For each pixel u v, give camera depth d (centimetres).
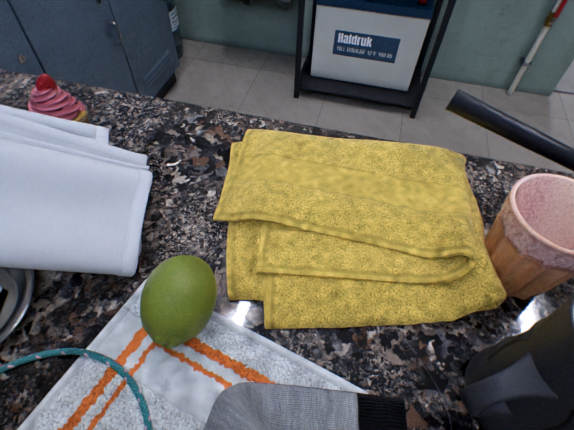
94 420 28.1
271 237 36.6
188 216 40.5
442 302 33.1
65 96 44.2
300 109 194.8
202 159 45.9
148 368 30.5
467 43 195.8
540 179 32.0
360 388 30.2
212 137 48.3
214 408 26.9
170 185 43.2
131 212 34.5
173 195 42.3
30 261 29.9
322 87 194.3
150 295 28.2
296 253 35.6
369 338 32.7
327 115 192.1
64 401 28.9
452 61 204.6
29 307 33.9
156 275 29.0
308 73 202.0
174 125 49.7
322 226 36.8
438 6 182.5
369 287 34.0
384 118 191.4
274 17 211.7
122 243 33.9
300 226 36.8
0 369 30.1
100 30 137.5
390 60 182.7
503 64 199.0
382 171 40.7
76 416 28.3
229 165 44.2
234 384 29.8
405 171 40.7
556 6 169.6
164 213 40.7
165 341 28.2
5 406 29.0
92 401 28.9
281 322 32.6
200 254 37.6
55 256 30.7
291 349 32.0
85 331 32.7
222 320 33.0
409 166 40.9
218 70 215.8
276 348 31.6
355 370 31.0
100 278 35.8
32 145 31.7
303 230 37.2
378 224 36.8
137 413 28.5
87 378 29.9
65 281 35.6
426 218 36.9
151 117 50.6
